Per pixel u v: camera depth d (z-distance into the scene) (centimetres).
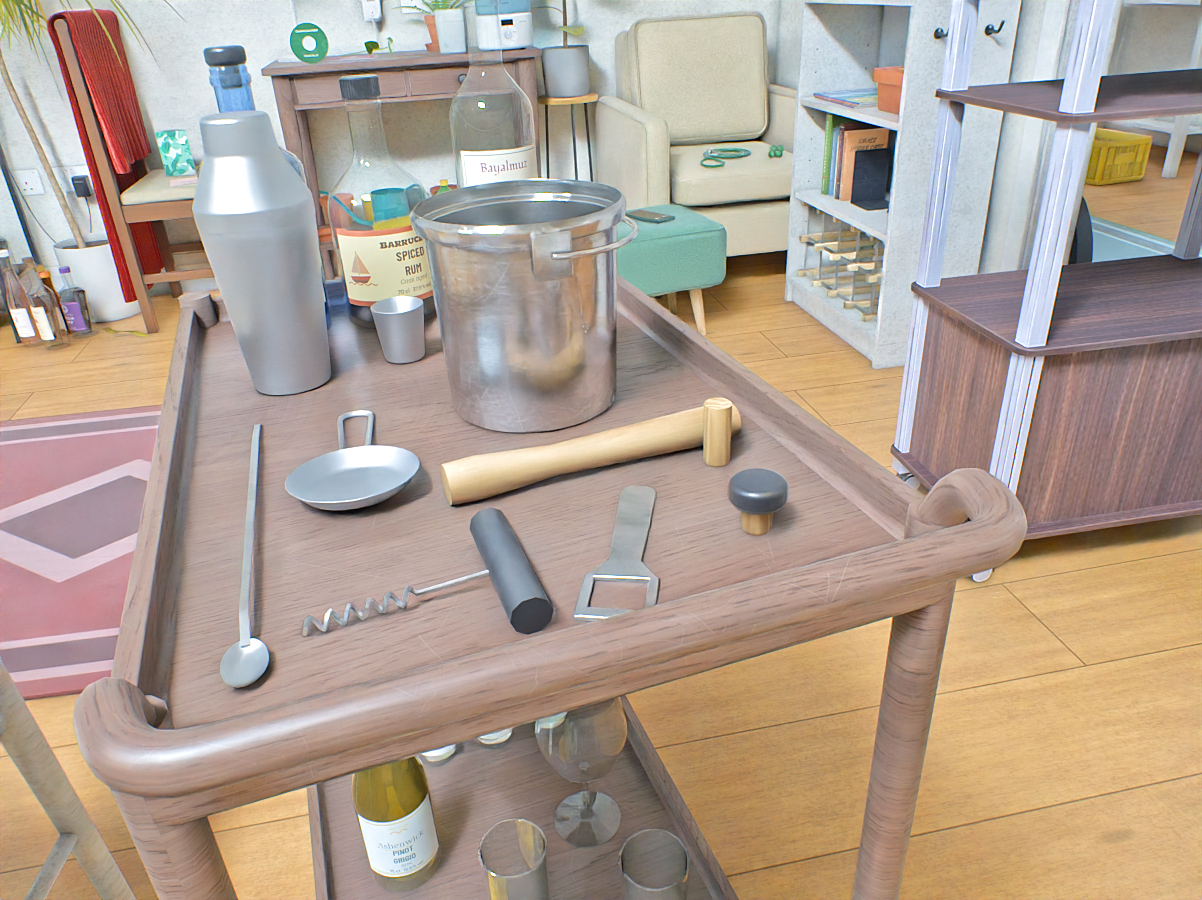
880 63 267.4
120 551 182.2
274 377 70.0
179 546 52.0
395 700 30.5
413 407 67.8
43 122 311.5
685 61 316.0
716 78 320.7
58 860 92.9
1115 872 107.8
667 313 77.1
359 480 57.6
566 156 351.7
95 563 178.7
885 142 260.6
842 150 261.5
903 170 220.1
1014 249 222.5
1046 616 150.1
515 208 67.9
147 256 312.8
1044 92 141.9
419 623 44.6
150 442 227.0
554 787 107.9
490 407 62.3
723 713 134.3
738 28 316.7
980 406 154.9
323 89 287.8
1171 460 155.5
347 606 44.5
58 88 307.7
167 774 28.5
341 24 315.6
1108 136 441.7
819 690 137.5
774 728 131.1
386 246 79.6
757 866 111.1
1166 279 162.8
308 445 63.0
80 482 209.7
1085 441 150.3
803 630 43.9
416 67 290.3
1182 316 146.2
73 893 112.7
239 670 42.0
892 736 51.8
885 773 53.3
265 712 29.9
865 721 131.4
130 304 319.4
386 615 45.3
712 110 323.1
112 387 262.6
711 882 95.0
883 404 225.4
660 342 76.9
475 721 39.4
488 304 58.1
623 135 298.8
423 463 59.7
